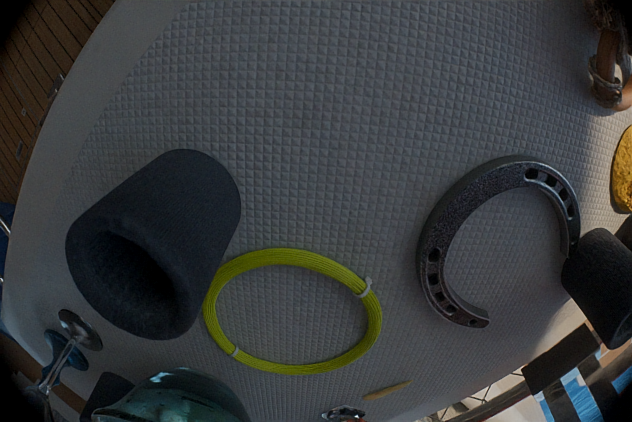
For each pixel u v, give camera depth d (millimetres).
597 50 106
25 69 645
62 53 643
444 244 165
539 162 143
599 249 154
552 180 152
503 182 149
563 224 163
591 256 157
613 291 128
